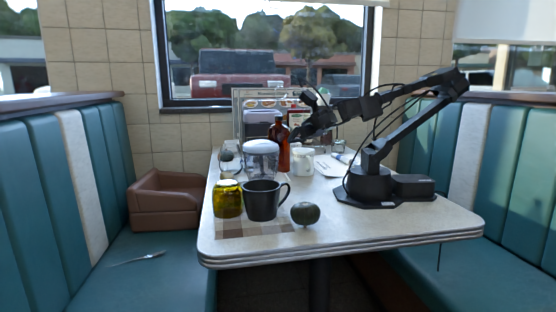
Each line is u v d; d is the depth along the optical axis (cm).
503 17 188.3
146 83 156.8
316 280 97.7
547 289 95.3
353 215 80.0
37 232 77.4
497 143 121.1
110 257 113.1
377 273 144.0
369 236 69.1
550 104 106.3
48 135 86.5
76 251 94.7
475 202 131.3
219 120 168.1
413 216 79.3
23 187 74.0
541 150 104.3
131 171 153.7
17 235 70.4
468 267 106.6
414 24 179.8
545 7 192.9
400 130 88.4
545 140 103.1
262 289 165.4
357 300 156.9
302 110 150.7
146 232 131.9
